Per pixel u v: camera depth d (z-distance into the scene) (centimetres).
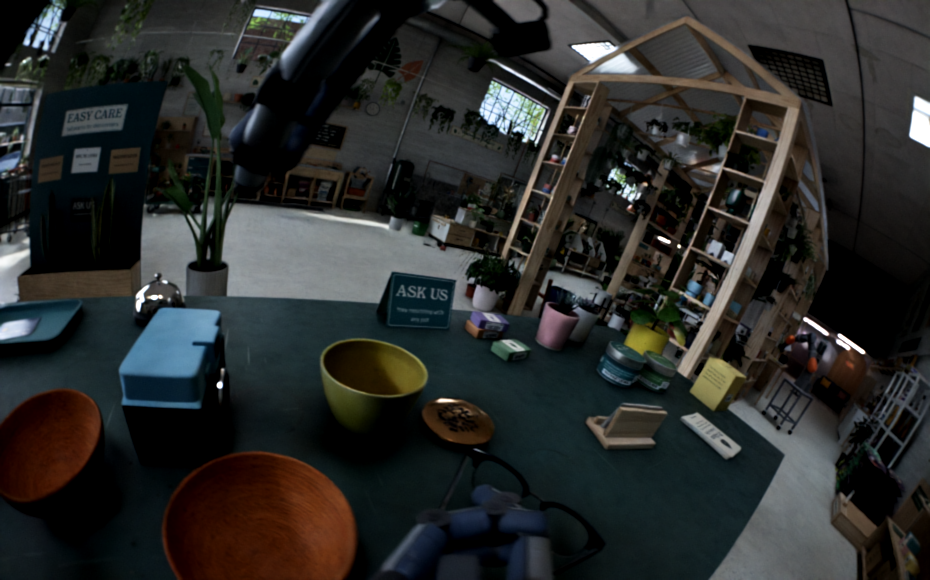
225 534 17.7
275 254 332.1
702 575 29.7
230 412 28.5
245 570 16.8
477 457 30.6
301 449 28.8
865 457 250.8
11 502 5.7
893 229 443.2
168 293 33.7
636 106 332.9
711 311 219.5
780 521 202.4
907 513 166.0
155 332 20.3
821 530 205.5
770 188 173.3
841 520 211.5
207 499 17.5
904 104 142.2
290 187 633.8
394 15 10.2
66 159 70.0
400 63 613.9
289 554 19.4
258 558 18.0
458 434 36.9
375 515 26.1
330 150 668.7
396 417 31.2
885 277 682.6
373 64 585.8
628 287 1123.9
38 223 72.8
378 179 775.5
